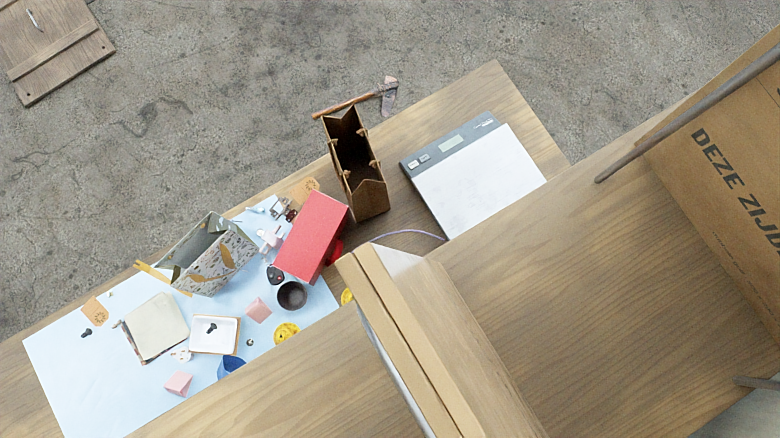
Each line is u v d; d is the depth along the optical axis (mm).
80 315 1333
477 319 576
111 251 2280
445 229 1301
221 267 1250
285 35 2480
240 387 565
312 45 2467
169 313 1317
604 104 2390
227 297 1339
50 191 2339
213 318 1279
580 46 2451
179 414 560
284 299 1312
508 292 582
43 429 1278
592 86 2409
